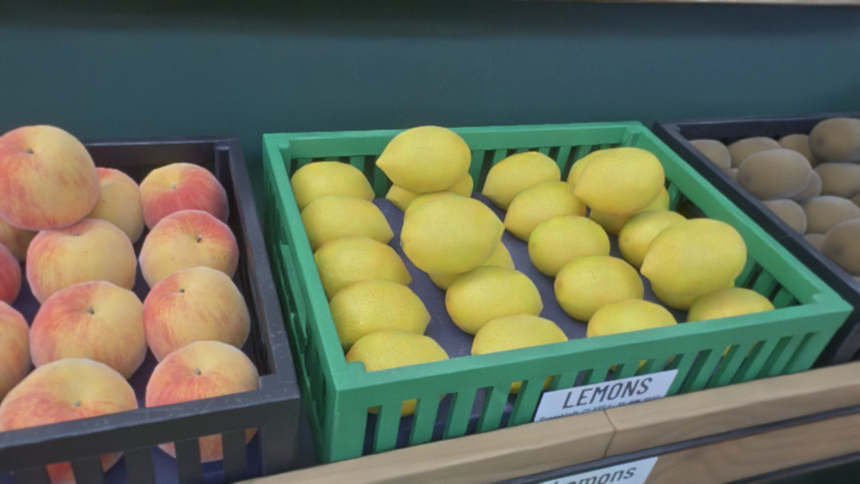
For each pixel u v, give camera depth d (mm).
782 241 603
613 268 546
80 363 391
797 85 888
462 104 737
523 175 657
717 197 629
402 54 697
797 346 537
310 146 617
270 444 402
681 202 729
